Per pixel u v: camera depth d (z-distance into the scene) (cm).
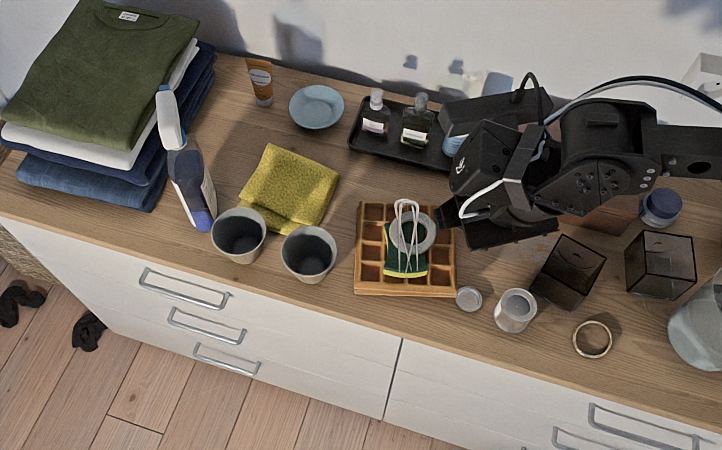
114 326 162.7
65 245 113.8
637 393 89.4
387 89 123.5
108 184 103.6
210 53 113.1
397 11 105.7
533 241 102.7
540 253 101.5
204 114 118.1
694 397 89.0
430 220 97.5
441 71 114.5
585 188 51.5
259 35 121.9
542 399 102.2
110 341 178.4
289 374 145.6
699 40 92.0
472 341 93.8
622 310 96.2
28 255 165.9
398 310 96.6
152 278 114.2
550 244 102.5
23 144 103.5
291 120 117.1
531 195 56.0
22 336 179.5
